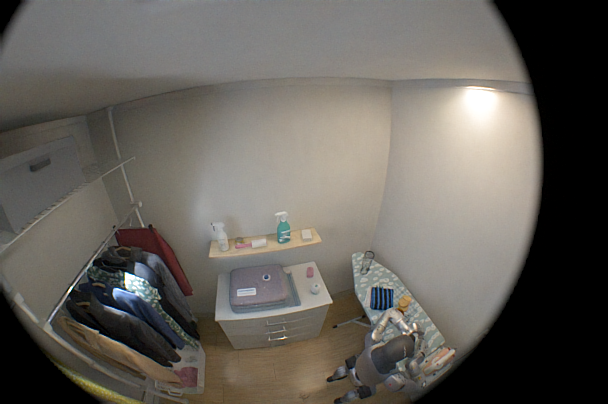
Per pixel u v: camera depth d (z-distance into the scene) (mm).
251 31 287
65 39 130
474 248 504
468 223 570
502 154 380
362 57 486
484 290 367
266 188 1250
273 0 182
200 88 1004
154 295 745
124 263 803
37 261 445
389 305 842
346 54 465
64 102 424
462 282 527
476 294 407
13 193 263
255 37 321
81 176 611
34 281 382
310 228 1372
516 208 295
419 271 895
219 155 1153
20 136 445
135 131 1053
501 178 388
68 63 195
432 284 751
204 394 833
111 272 777
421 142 917
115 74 363
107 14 128
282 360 1174
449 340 446
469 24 121
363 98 1116
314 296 1158
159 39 248
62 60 174
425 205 907
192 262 1410
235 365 1147
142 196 1191
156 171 1146
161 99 997
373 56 458
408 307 782
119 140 1056
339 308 1633
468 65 312
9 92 146
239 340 1197
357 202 1366
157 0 85
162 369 511
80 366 353
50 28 94
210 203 1249
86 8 101
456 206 662
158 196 1201
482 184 498
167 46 290
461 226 615
